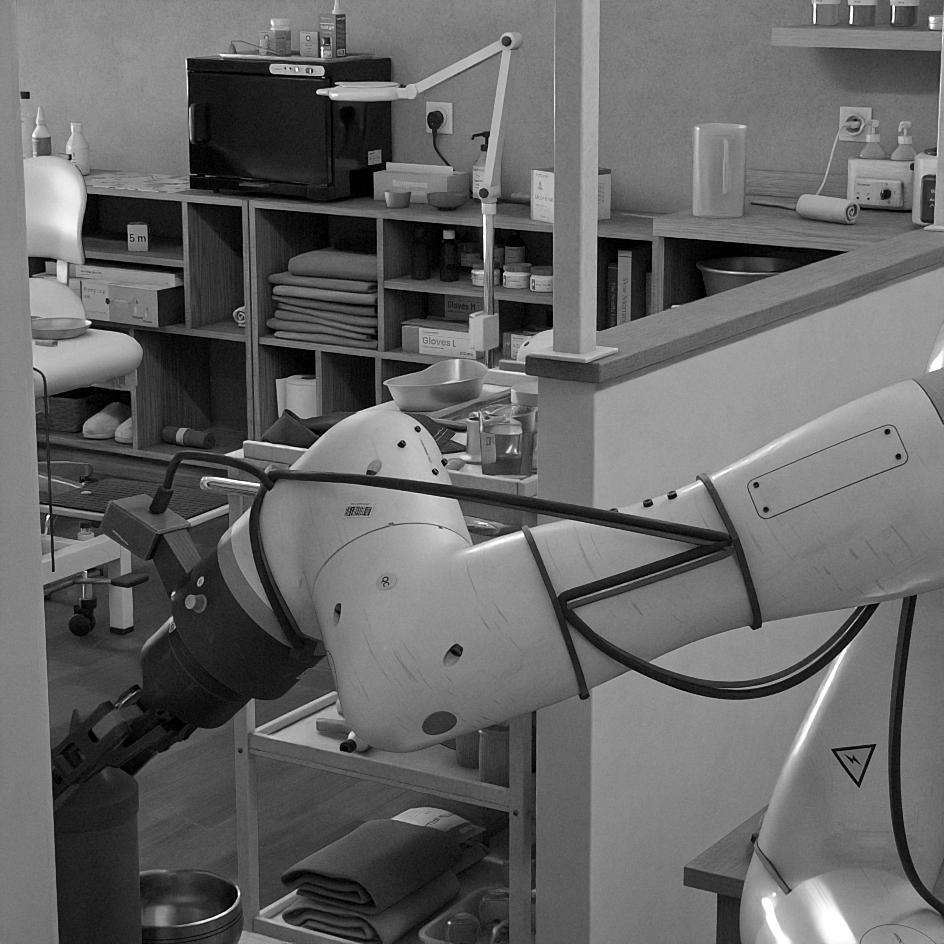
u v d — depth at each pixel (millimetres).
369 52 6371
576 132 2815
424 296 6254
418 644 1389
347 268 6174
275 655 1530
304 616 1511
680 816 3217
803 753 1660
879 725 1624
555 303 2876
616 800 3051
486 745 3150
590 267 2865
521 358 3762
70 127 6960
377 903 3300
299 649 1520
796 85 5754
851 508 1387
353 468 1479
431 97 6298
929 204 5186
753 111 5826
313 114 6121
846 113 5693
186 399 6778
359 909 3318
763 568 1397
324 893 3342
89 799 1617
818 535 1390
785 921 1597
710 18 5837
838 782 1633
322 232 6515
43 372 4931
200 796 4376
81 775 1567
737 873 2925
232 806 4329
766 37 5770
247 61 6200
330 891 3343
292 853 4120
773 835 1671
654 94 5956
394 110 6366
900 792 1501
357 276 6169
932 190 5176
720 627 1422
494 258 6169
